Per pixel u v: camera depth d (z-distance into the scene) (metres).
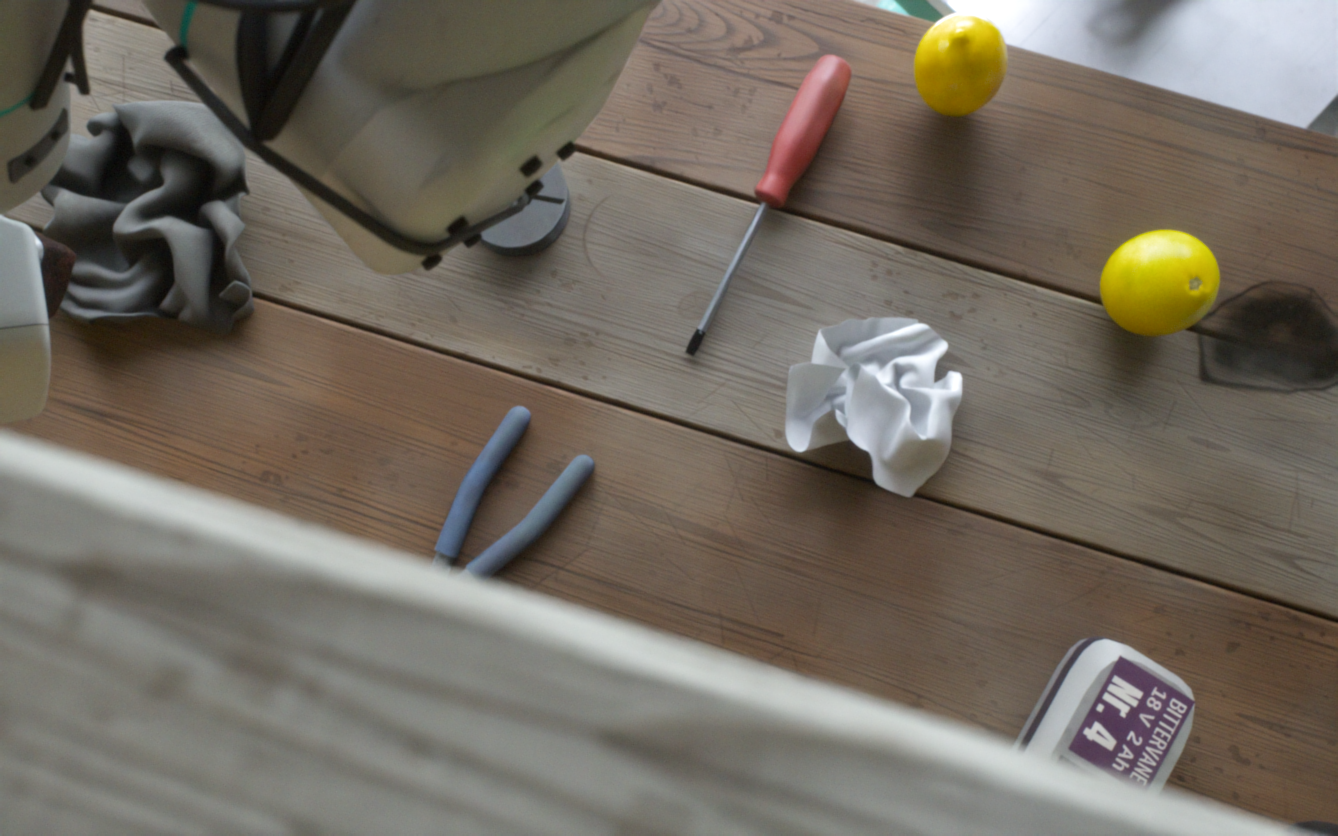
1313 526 0.575
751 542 0.574
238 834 0.105
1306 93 0.779
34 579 0.107
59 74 0.290
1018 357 0.585
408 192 0.271
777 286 0.590
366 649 0.107
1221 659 0.567
